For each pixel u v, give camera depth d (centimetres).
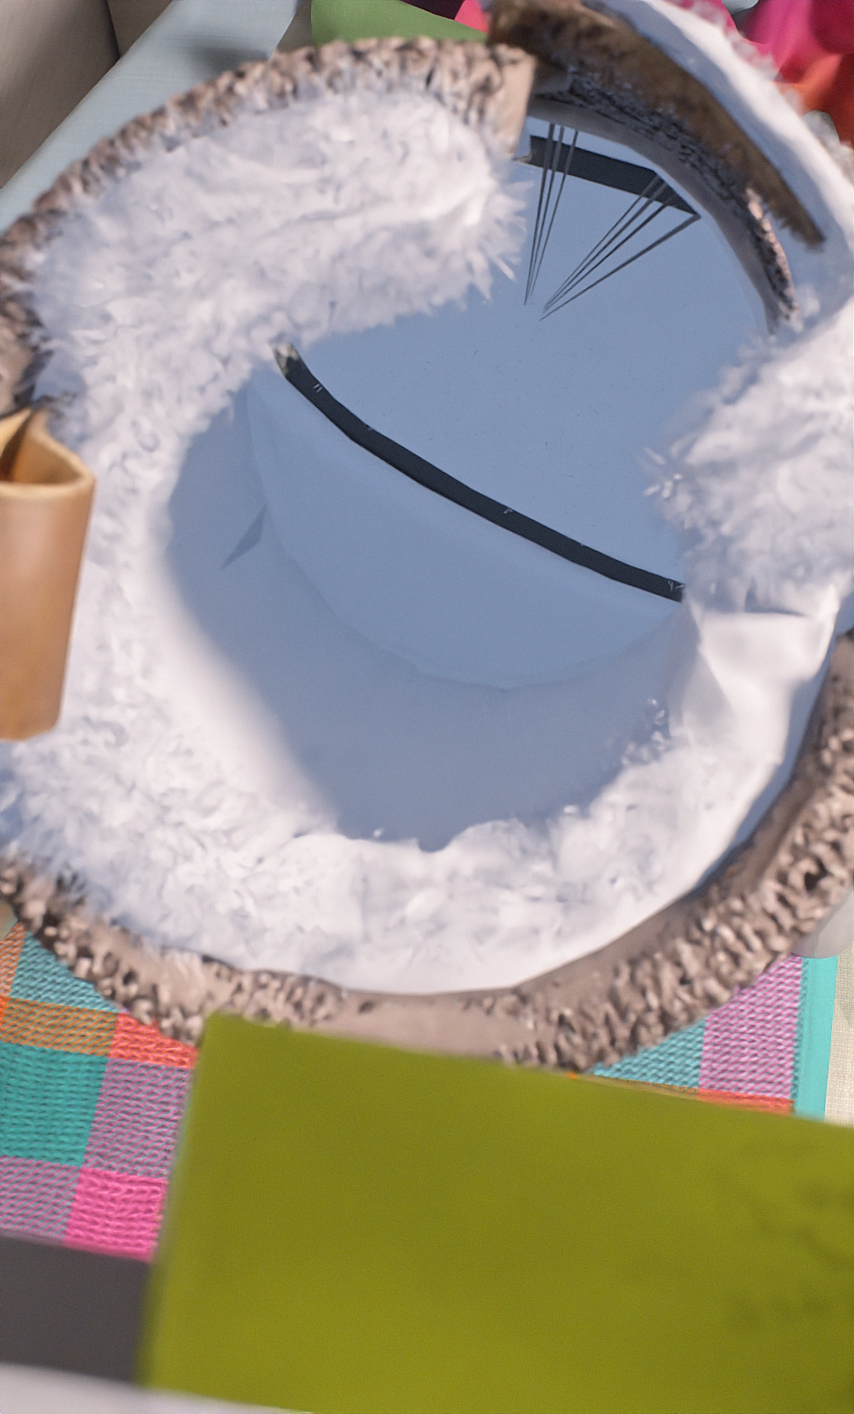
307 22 52.4
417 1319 5.4
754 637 12.3
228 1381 5.1
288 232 11.3
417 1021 12.9
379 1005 13.1
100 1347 6.4
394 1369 5.2
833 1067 40.8
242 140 11.1
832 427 11.0
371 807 15.4
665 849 12.5
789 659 12.3
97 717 12.3
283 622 17.8
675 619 12.6
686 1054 40.8
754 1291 5.7
